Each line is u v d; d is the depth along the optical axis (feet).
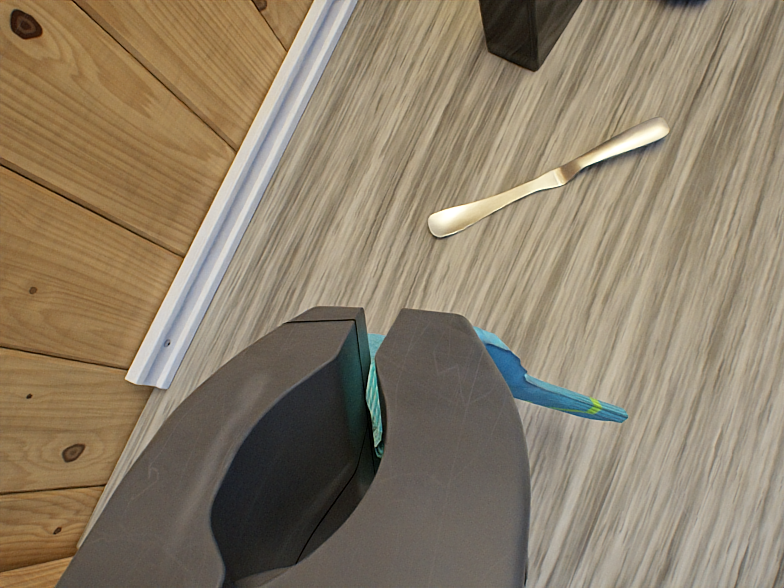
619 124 1.652
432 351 0.440
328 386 0.438
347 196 1.764
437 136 1.752
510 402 0.387
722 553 1.367
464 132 1.738
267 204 1.810
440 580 0.284
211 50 1.499
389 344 0.449
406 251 1.687
